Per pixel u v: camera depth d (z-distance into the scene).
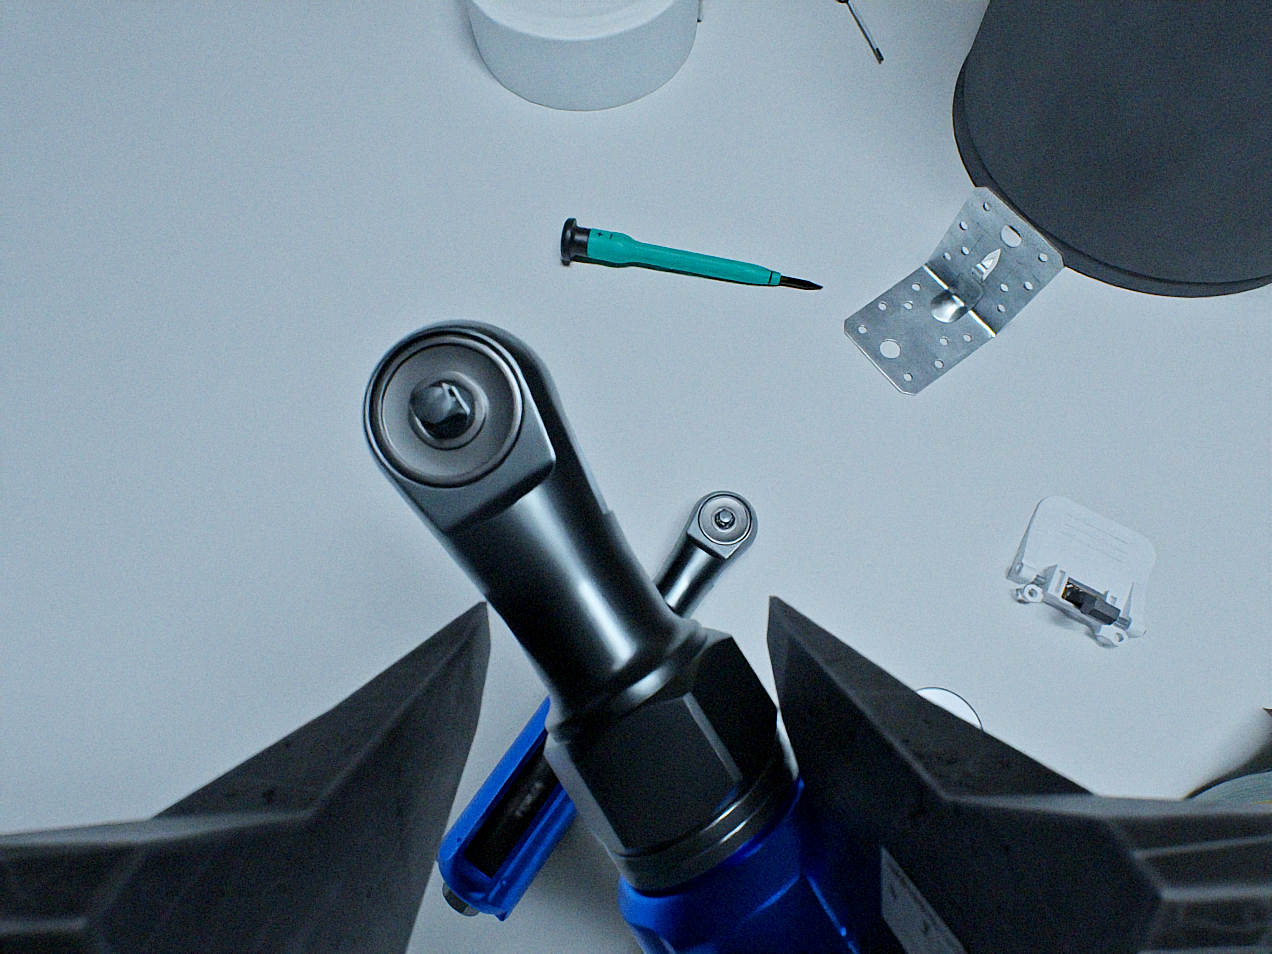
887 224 0.407
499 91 0.445
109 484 0.367
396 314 0.395
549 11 0.394
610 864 0.306
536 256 0.405
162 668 0.336
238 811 0.067
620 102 0.436
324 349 0.389
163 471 0.368
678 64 0.441
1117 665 0.327
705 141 0.429
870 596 0.339
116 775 0.322
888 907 0.080
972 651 0.330
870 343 0.381
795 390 0.375
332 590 0.346
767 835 0.098
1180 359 0.375
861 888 0.088
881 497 0.355
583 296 0.396
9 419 0.380
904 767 0.075
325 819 0.069
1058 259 0.318
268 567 0.351
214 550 0.354
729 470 0.361
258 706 0.330
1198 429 0.363
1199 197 0.315
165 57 0.461
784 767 0.106
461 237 0.411
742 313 0.390
